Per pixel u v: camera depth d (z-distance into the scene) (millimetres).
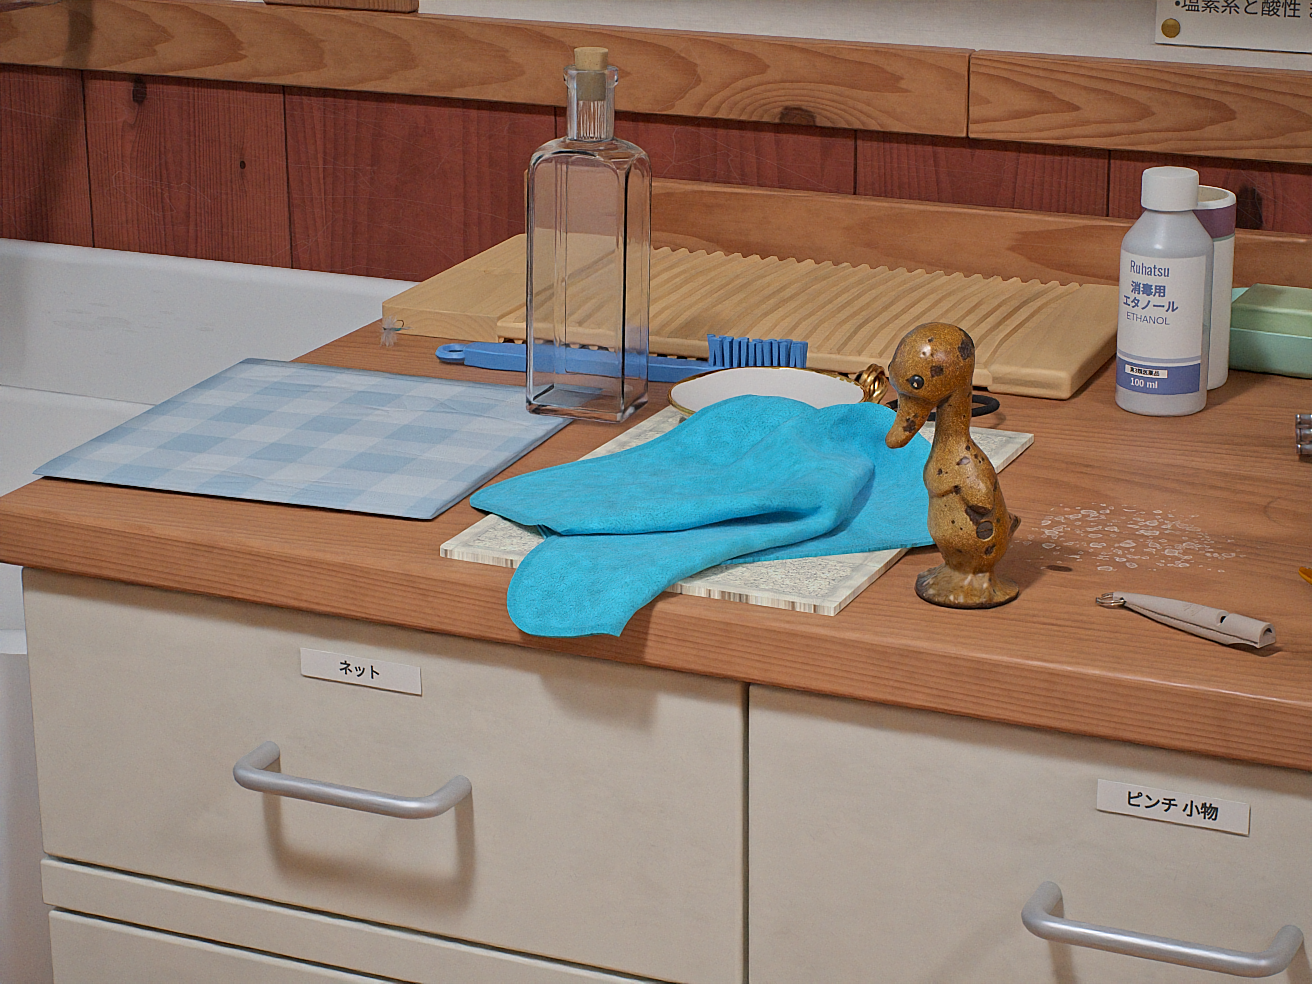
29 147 2045
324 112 1939
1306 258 1678
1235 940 1213
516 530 1350
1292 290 1630
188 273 1992
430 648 1338
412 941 1390
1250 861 1200
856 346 1600
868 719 1255
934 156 1771
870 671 1235
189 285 1994
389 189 1935
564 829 1336
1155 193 1498
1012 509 1385
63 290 2039
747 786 1298
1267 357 1588
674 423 1505
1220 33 1684
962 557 1261
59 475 1437
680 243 1840
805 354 1571
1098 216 1733
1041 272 1747
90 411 2036
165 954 1456
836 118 1779
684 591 1280
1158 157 1713
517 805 1343
